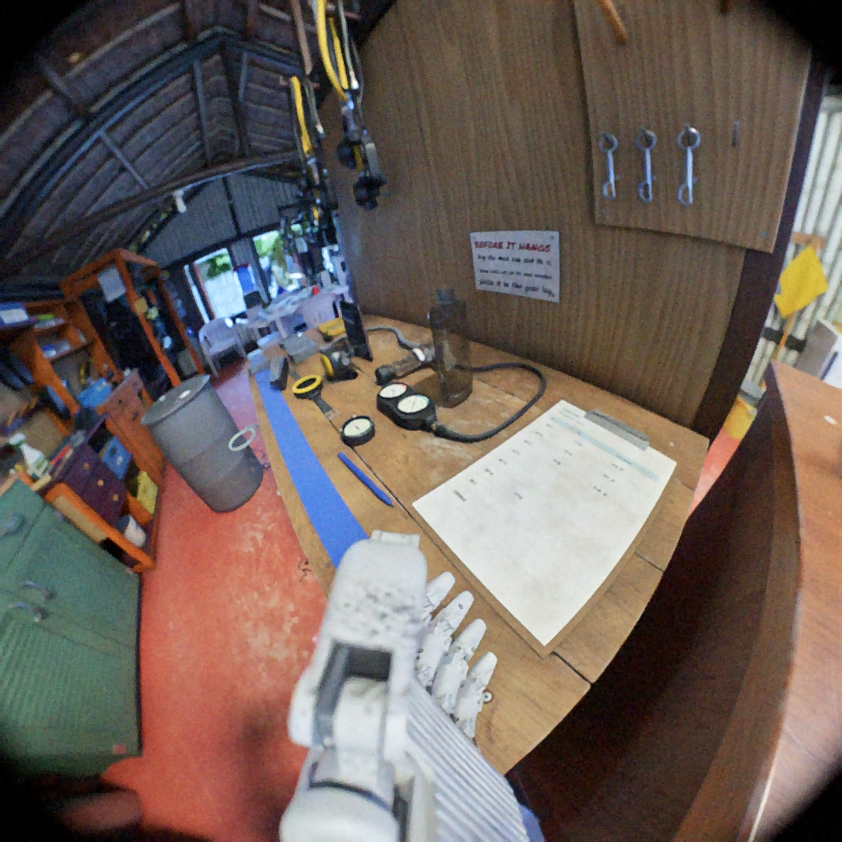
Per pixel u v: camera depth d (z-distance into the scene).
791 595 0.059
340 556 0.281
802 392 0.156
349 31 0.275
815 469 0.095
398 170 0.542
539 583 0.222
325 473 0.391
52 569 0.463
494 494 0.315
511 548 0.258
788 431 0.132
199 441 1.140
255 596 0.985
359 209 0.766
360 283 1.033
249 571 1.091
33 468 0.605
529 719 0.131
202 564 1.121
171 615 0.864
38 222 0.628
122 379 1.573
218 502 1.324
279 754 0.463
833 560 0.053
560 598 0.205
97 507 0.824
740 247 0.164
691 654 0.123
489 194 0.417
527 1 0.122
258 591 1.006
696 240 0.205
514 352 0.599
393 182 0.581
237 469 1.364
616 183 0.238
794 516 0.087
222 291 4.870
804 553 0.066
